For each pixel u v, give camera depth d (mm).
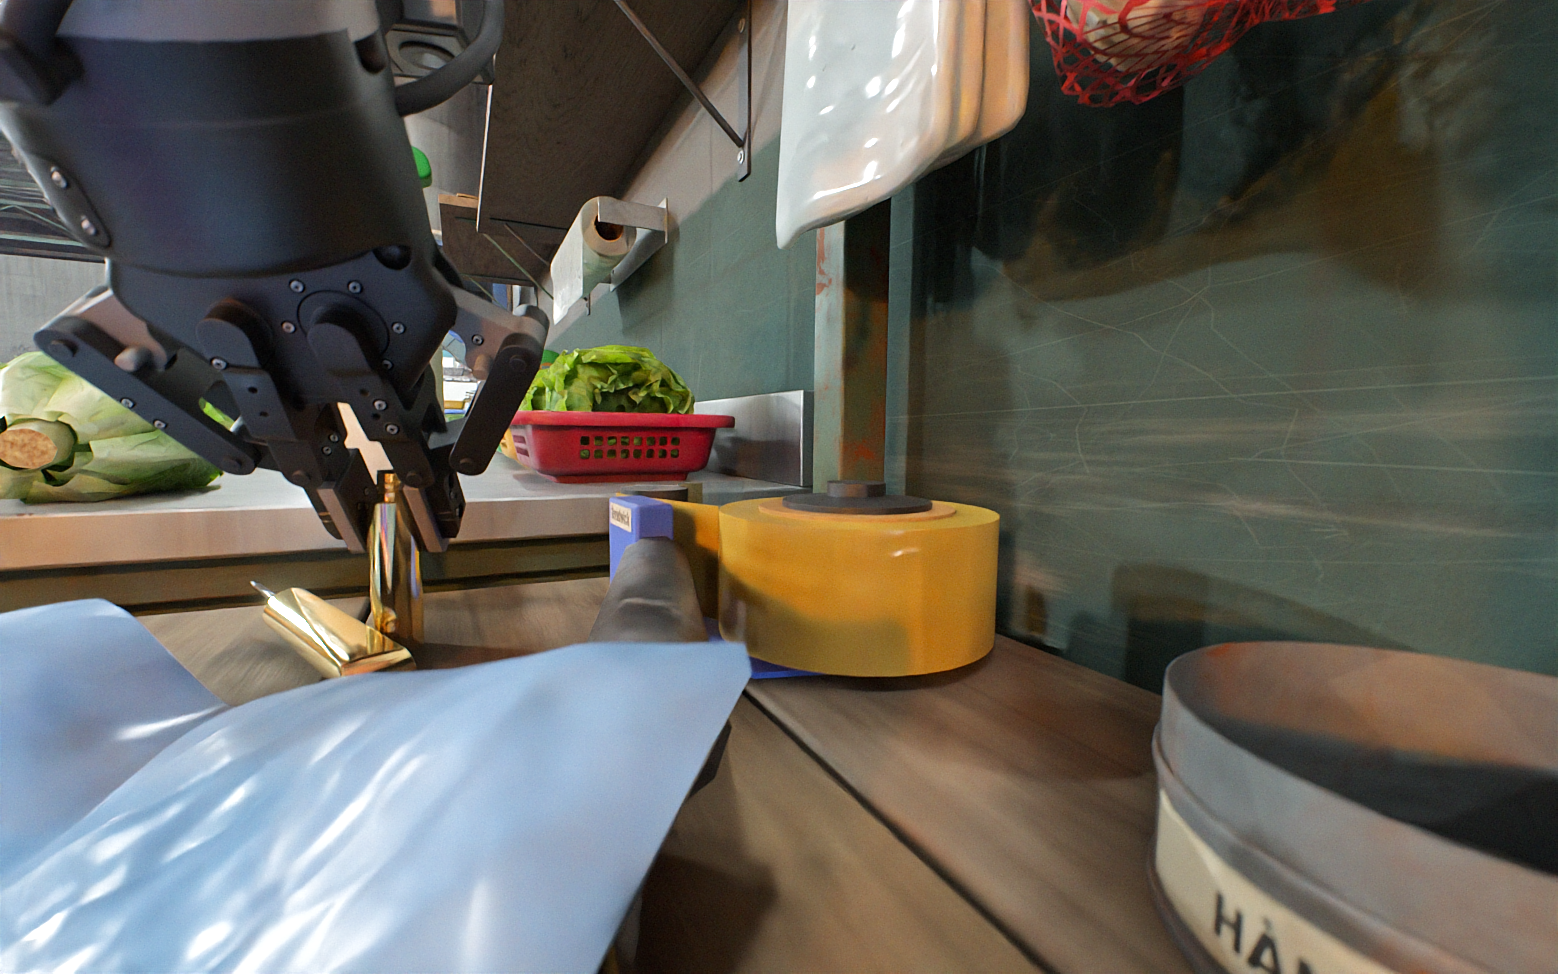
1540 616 179
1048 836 134
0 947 72
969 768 161
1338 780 141
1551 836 122
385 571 235
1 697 144
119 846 85
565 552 478
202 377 199
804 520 221
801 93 318
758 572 218
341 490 222
